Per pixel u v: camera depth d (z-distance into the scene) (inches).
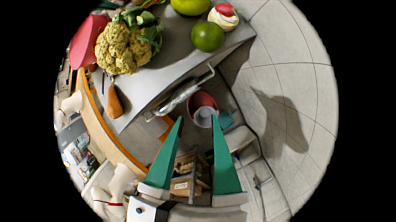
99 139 14.34
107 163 44.07
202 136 49.90
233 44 7.17
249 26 6.05
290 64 4.57
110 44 2.74
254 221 8.45
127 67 5.04
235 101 42.34
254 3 2.69
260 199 16.45
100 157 85.06
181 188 30.02
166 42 7.38
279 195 11.71
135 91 9.17
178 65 8.18
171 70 8.36
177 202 2.01
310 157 3.33
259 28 5.23
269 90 11.20
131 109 9.93
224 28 5.91
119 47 3.13
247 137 33.78
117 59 3.71
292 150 8.50
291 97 6.60
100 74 8.38
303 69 3.14
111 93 8.08
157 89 9.01
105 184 28.08
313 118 3.32
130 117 10.32
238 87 26.44
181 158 49.89
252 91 18.09
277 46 4.85
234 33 6.67
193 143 51.77
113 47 2.85
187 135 50.18
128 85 8.95
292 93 6.17
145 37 3.64
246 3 3.39
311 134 3.72
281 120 10.79
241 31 6.47
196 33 4.99
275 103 11.01
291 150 8.85
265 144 24.52
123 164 15.83
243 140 33.98
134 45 4.00
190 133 49.65
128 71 5.38
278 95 9.33
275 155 17.47
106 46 2.62
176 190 29.96
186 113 46.09
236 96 35.31
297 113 6.19
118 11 4.33
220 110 44.70
